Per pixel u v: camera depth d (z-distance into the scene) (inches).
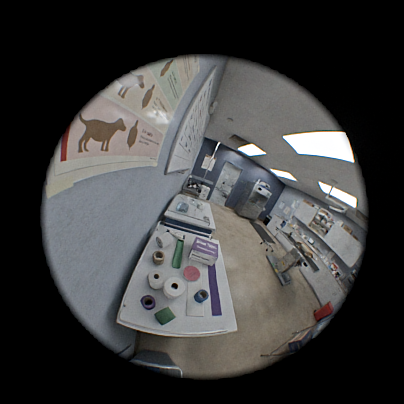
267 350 15.72
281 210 175.73
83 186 3.53
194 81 7.80
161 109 7.45
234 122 58.36
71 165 1.99
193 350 17.47
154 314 8.57
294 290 58.85
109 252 8.24
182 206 37.52
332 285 35.95
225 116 53.84
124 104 2.96
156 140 11.20
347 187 24.46
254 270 72.63
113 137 4.25
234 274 63.61
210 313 11.87
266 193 152.50
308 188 96.14
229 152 143.12
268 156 95.13
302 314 34.01
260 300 47.66
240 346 20.45
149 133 8.64
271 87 12.67
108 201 6.92
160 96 5.47
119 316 5.65
